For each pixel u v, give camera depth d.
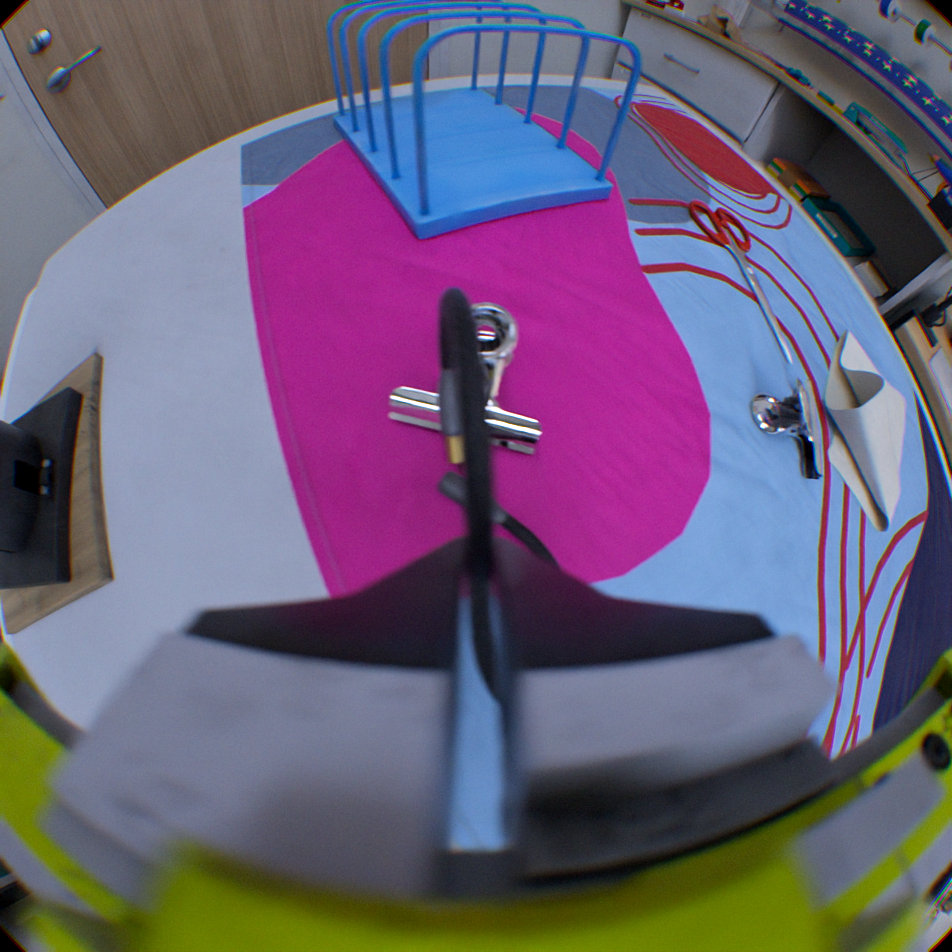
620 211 0.262
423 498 0.194
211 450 0.195
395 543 0.188
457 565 0.074
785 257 0.276
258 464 0.195
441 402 0.174
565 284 0.235
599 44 0.608
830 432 0.224
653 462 0.207
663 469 0.206
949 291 0.340
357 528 0.189
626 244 0.251
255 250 0.233
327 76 0.537
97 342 0.210
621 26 0.534
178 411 0.199
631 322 0.230
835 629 0.186
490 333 0.218
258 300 0.221
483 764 0.162
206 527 0.184
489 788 0.158
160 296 0.222
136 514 0.181
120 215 0.256
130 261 0.234
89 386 0.188
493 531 0.084
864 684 0.174
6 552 0.130
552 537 0.193
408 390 0.192
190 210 0.250
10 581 0.131
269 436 0.199
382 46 0.124
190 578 0.176
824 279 0.278
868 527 0.207
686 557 0.194
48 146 0.225
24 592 0.144
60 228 0.440
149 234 0.243
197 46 0.285
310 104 0.596
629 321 0.230
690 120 0.356
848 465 0.213
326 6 0.341
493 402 0.192
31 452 0.145
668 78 0.560
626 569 0.191
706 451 0.211
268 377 0.207
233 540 0.183
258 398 0.204
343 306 0.221
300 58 0.456
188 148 0.526
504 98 0.317
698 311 0.239
